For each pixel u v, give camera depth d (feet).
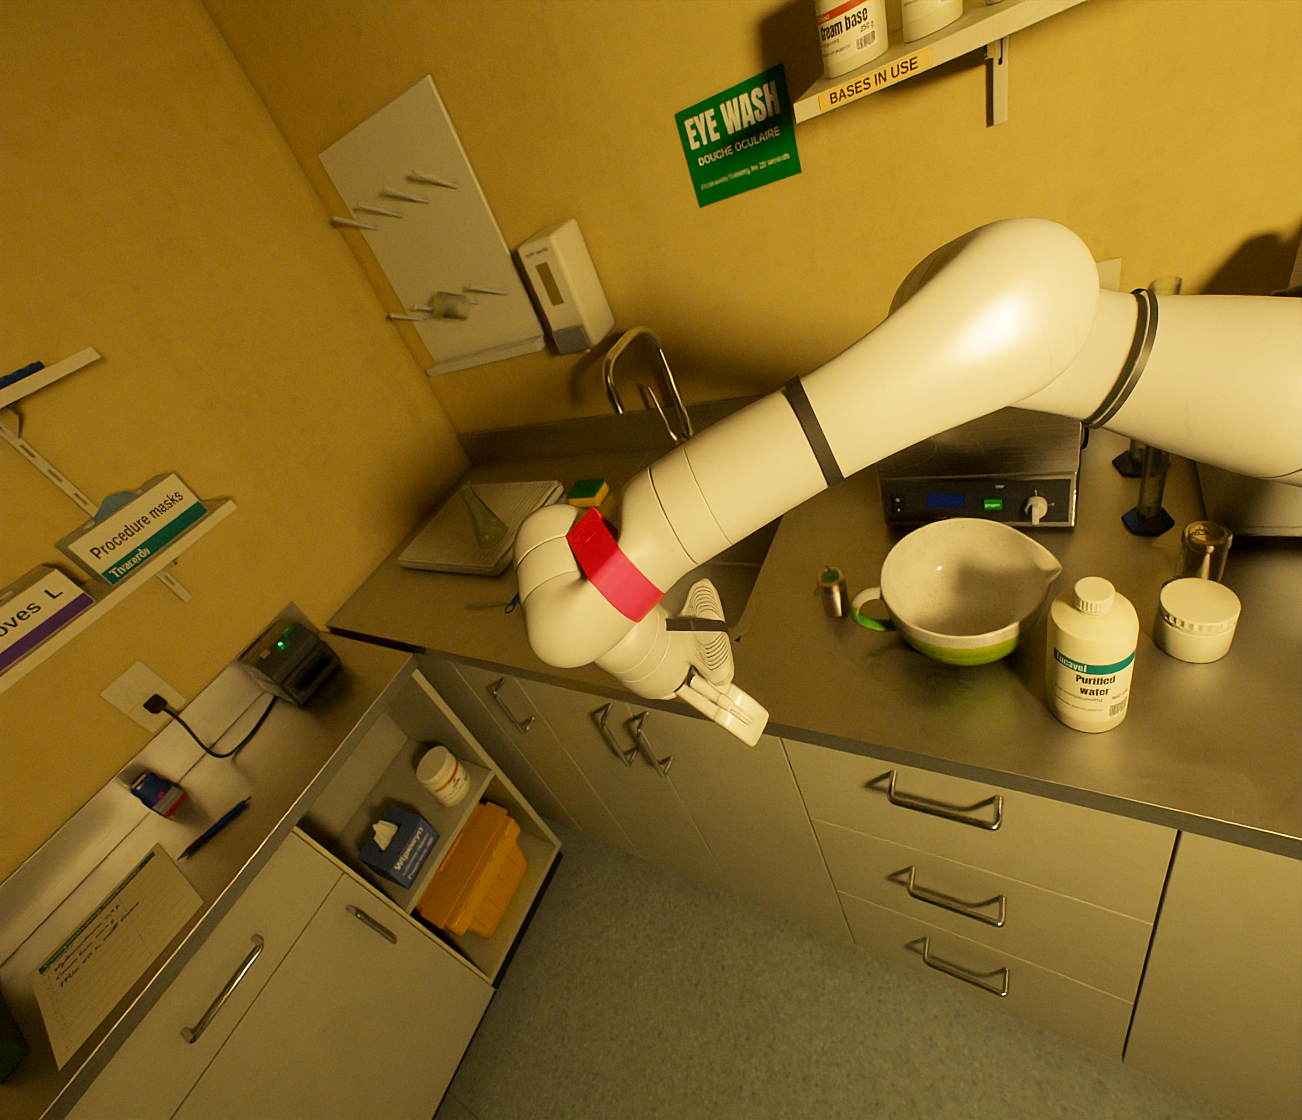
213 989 3.313
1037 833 2.411
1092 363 1.211
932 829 2.765
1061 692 2.086
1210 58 2.308
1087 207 2.725
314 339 4.945
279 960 3.587
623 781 4.289
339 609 5.155
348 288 5.173
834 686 2.669
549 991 5.168
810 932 4.701
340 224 5.030
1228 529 2.243
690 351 4.216
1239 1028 2.611
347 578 5.232
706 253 3.704
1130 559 2.531
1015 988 3.424
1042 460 2.591
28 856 3.669
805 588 3.163
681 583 4.674
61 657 3.748
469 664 4.004
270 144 4.645
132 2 3.982
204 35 4.298
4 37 3.524
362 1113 4.064
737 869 4.354
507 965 5.447
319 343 4.979
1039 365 1.022
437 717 4.764
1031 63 2.522
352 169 4.541
